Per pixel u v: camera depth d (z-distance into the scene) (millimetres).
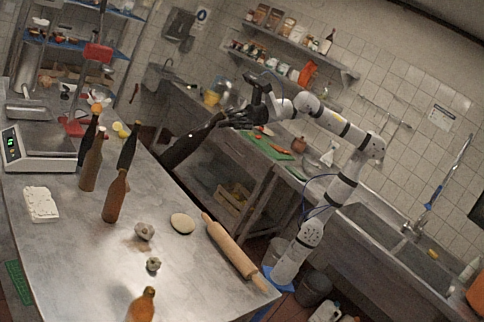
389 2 2503
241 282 1104
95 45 1293
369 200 2640
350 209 2500
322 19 2941
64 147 1134
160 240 1106
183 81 3747
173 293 916
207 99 2997
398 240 2348
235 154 2713
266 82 953
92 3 2505
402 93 2477
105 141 1528
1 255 1353
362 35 2690
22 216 847
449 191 2219
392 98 2534
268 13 3346
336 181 1248
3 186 897
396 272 1831
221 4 3775
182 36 3555
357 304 2669
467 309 1642
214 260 1148
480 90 2041
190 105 3075
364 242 1982
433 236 2285
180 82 3636
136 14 3138
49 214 889
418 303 1741
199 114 2993
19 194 915
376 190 2622
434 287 2121
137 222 1129
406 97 2455
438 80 2271
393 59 2516
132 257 965
